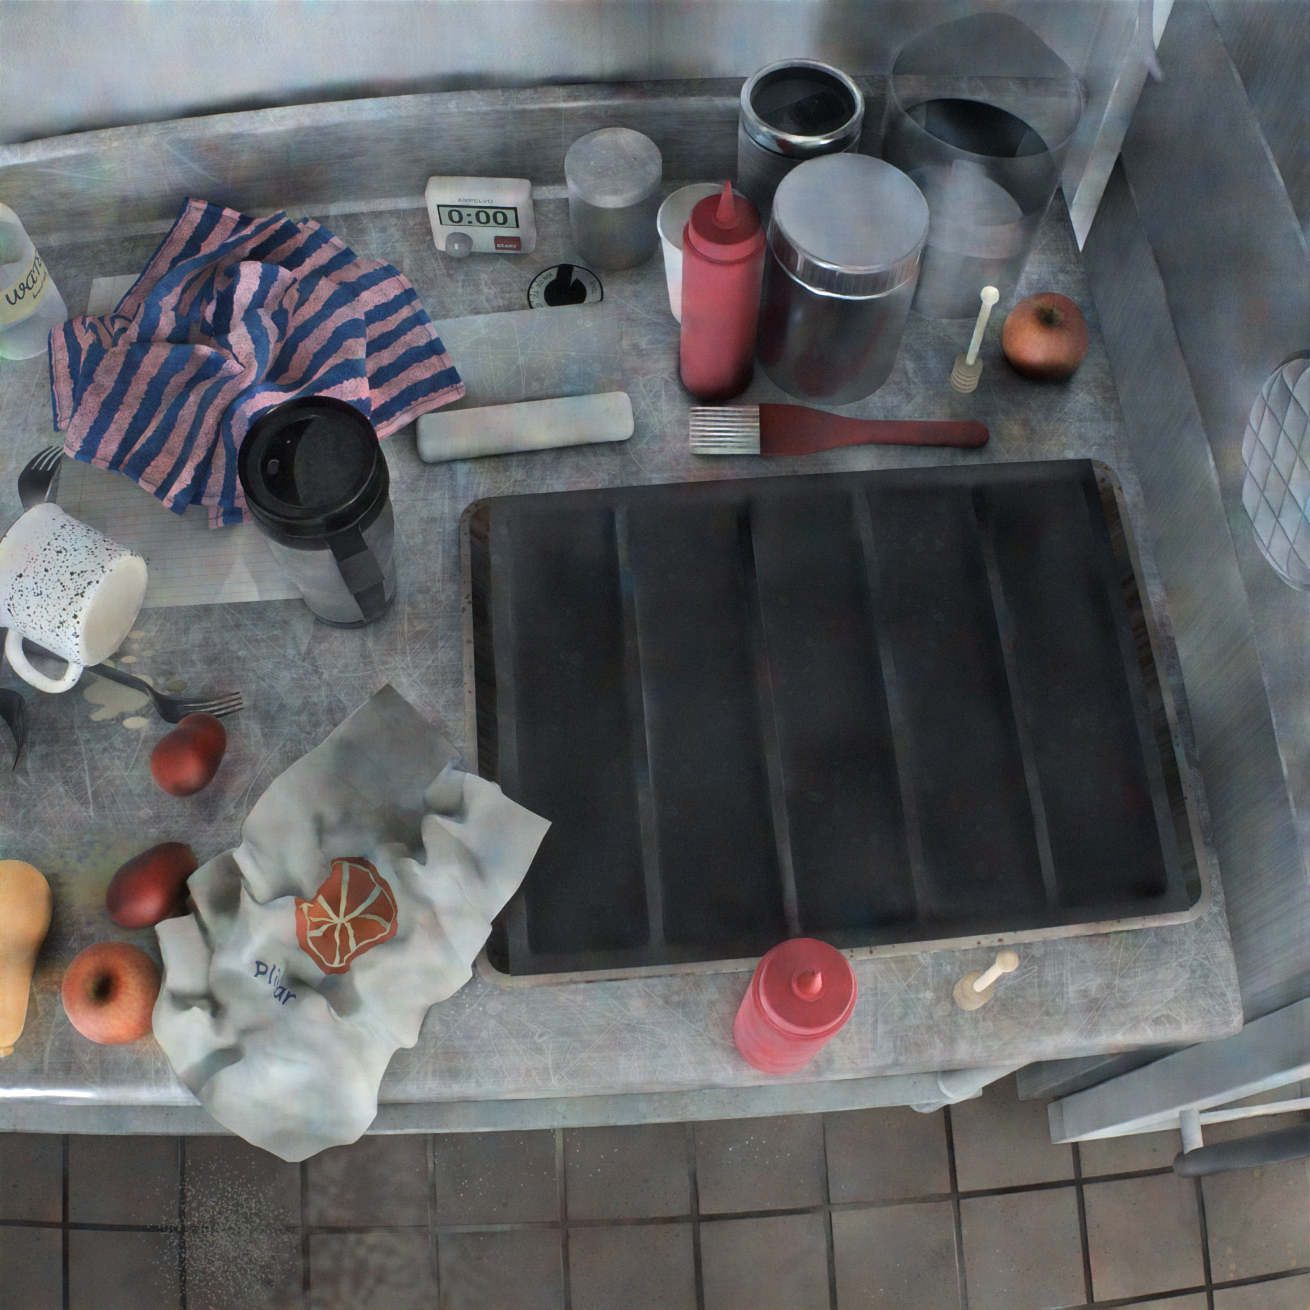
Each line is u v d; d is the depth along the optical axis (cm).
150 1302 159.1
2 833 89.6
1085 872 87.6
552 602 95.2
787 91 93.6
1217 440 93.9
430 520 98.3
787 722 91.3
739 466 99.8
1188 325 97.1
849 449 100.3
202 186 105.4
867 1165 166.0
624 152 99.6
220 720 92.6
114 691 93.4
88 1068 83.6
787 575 95.8
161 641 94.9
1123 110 107.6
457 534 97.8
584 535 96.4
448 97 101.0
